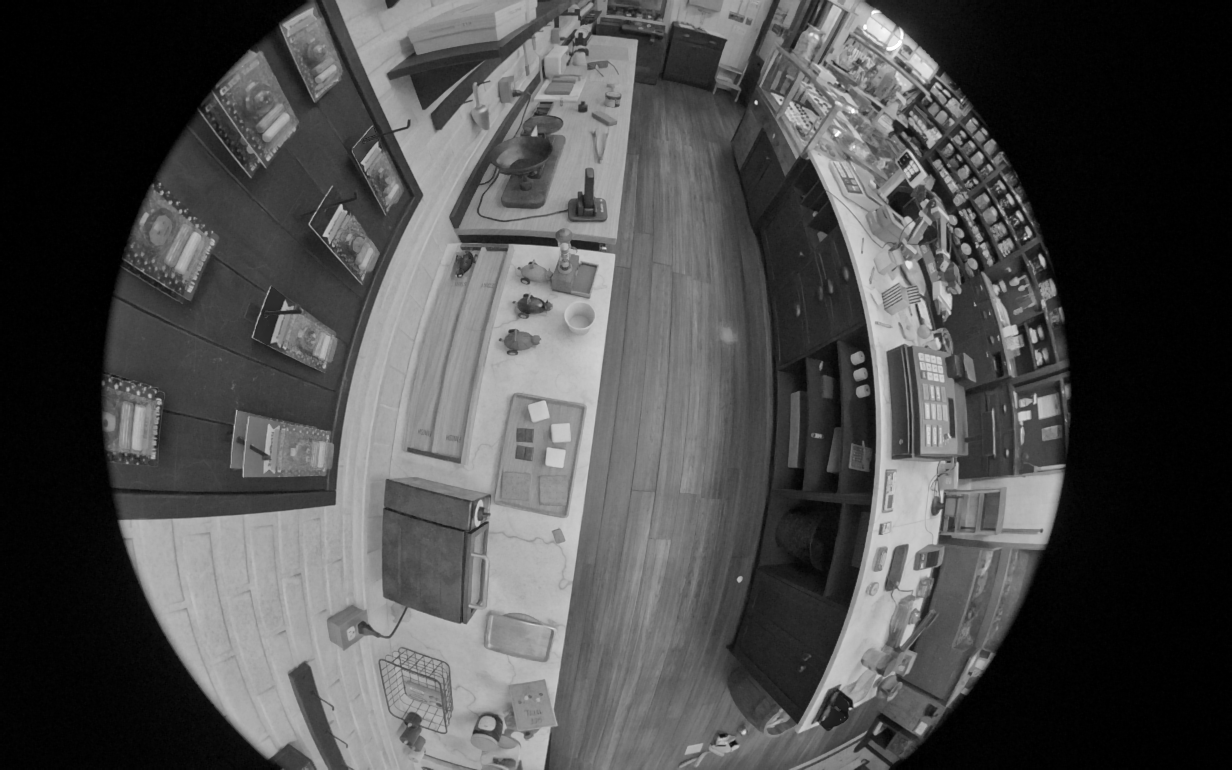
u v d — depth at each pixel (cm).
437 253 81.0
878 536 71.4
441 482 72.3
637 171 205.8
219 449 20.4
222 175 11.8
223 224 15.2
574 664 141.2
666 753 121.9
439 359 77.2
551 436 74.7
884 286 91.2
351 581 51.1
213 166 9.8
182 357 13.9
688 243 192.9
